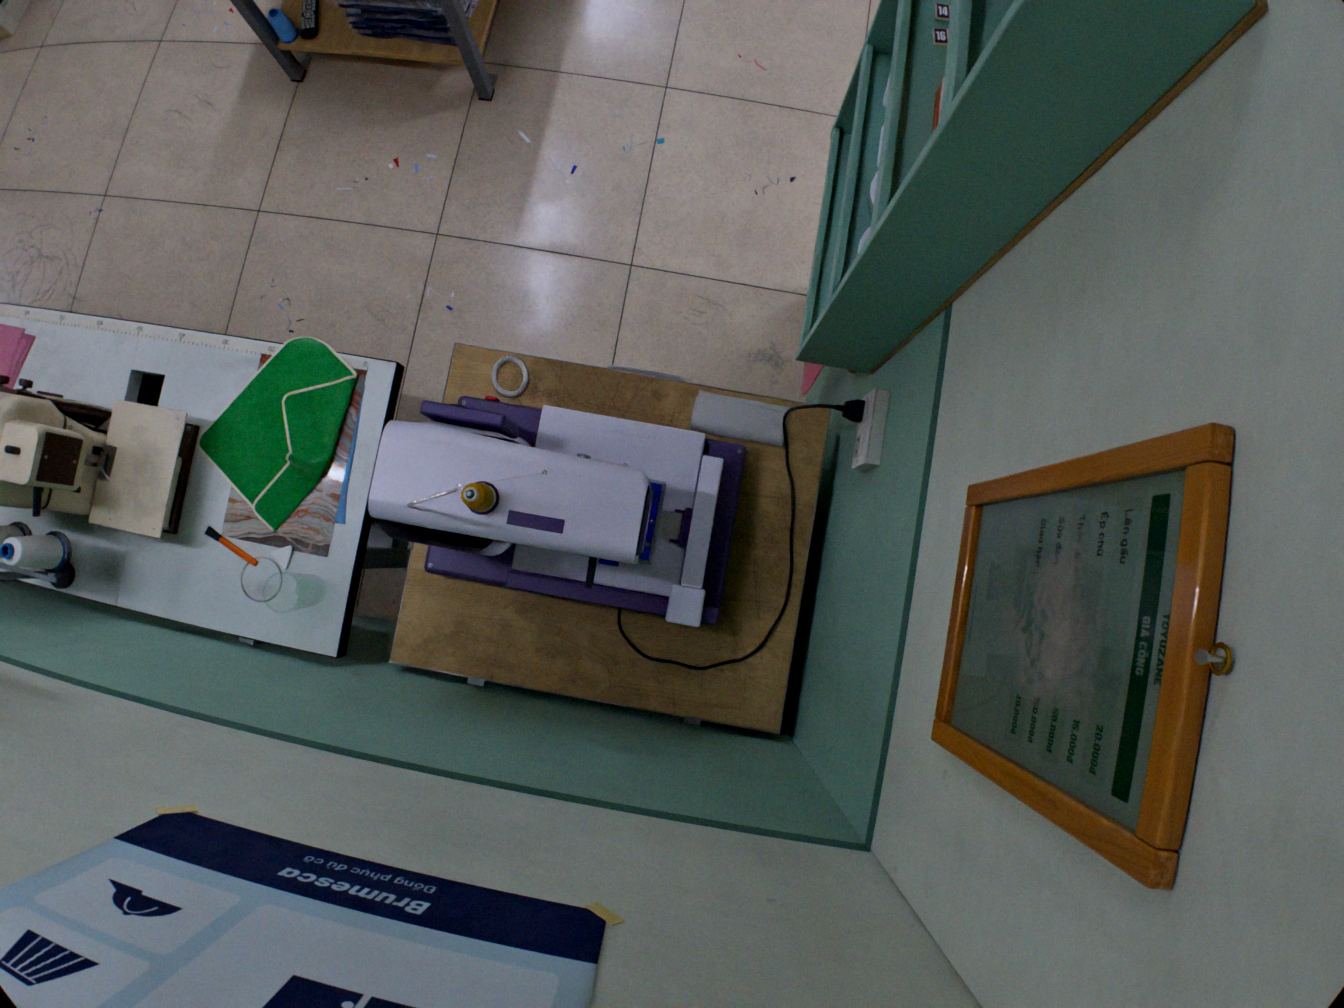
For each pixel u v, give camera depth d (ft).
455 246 6.926
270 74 7.103
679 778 3.253
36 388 4.261
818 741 3.818
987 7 1.835
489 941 1.639
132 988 1.141
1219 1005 0.935
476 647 4.325
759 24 7.159
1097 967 1.264
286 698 3.301
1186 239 1.408
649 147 7.025
